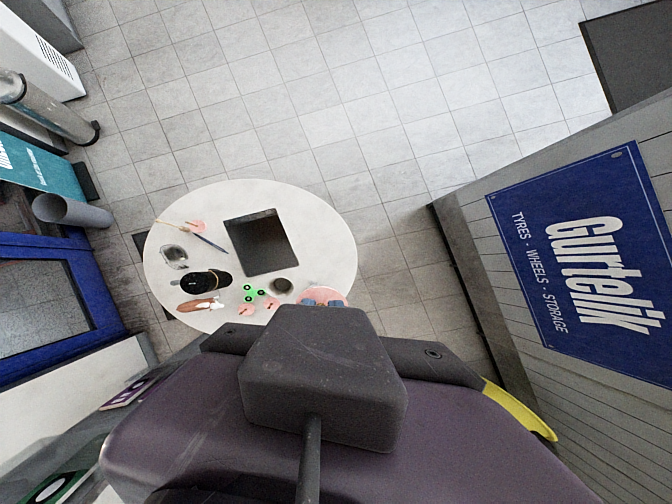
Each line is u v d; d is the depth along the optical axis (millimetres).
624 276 531
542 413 939
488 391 932
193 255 497
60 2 1223
